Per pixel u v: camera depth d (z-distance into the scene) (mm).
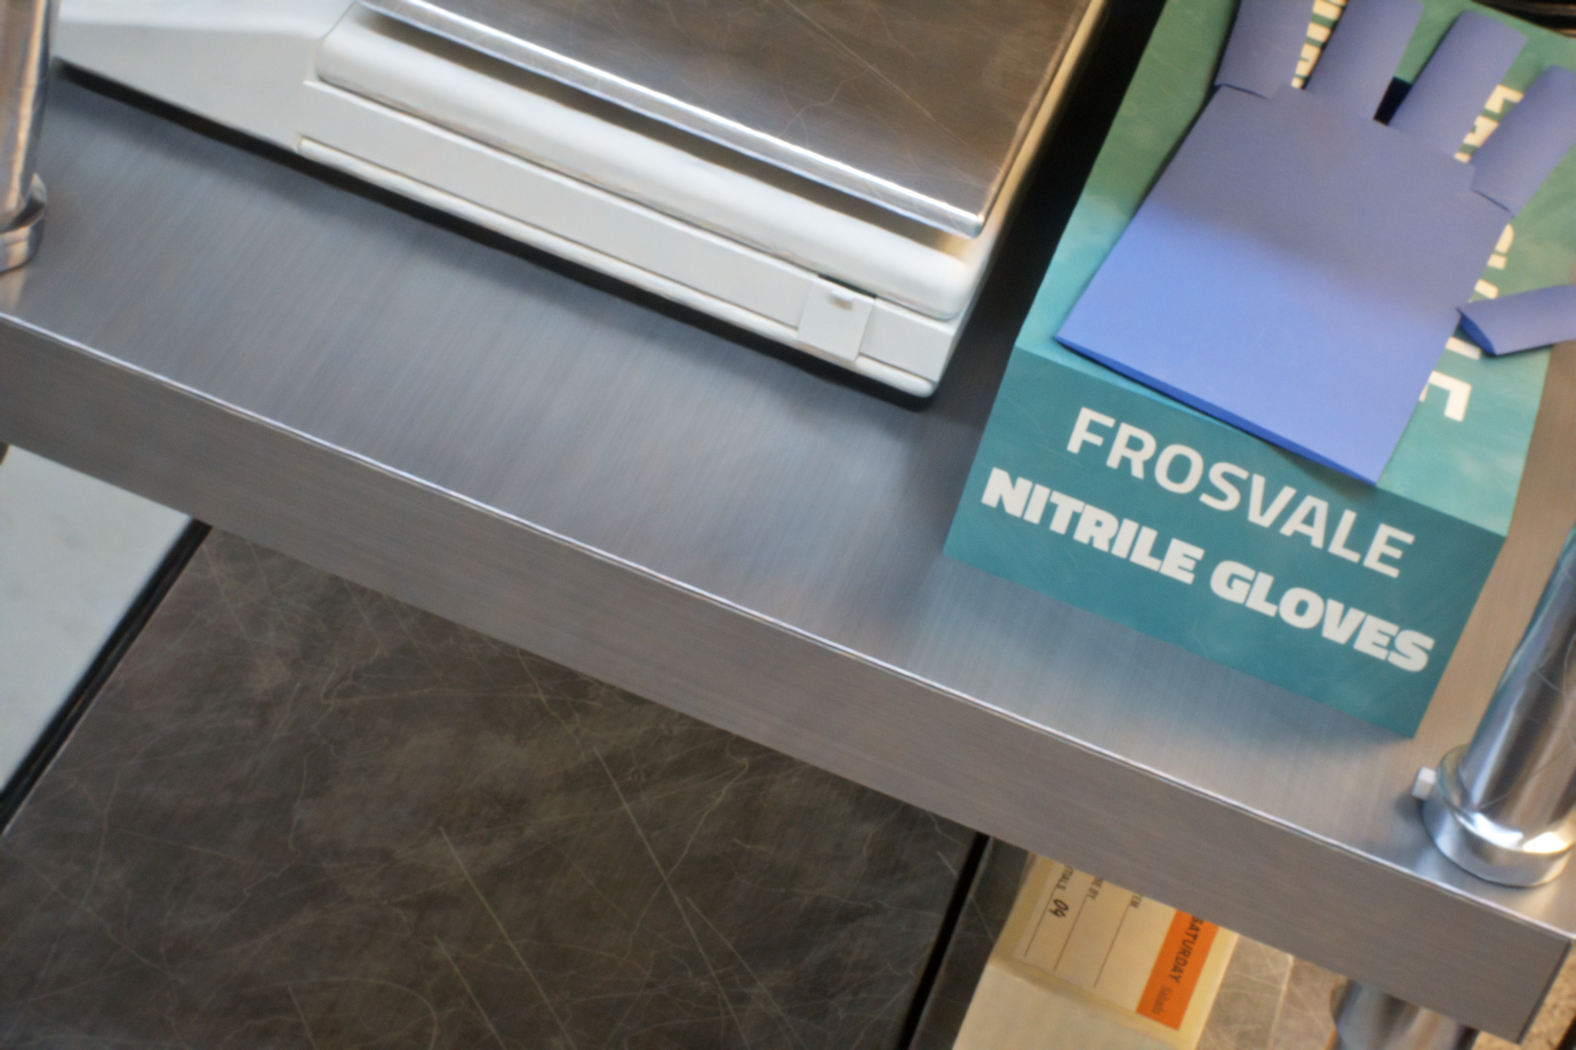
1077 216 1018
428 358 1018
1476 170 1074
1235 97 1073
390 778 1330
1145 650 1001
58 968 1273
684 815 1286
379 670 1385
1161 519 986
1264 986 1231
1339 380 984
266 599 1434
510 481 989
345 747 1349
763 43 1050
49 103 1060
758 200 1027
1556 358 1146
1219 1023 1214
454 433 998
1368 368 991
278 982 1249
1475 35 1129
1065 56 1091
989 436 986
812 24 1063
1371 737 997
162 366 990
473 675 1373
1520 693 945
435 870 1284
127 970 1266
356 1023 1226
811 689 983
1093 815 980
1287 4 1115
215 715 1378
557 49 1024
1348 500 967
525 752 1330
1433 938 972
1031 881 1153
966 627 991
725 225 1031
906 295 1027
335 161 1054
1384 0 1131
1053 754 973
